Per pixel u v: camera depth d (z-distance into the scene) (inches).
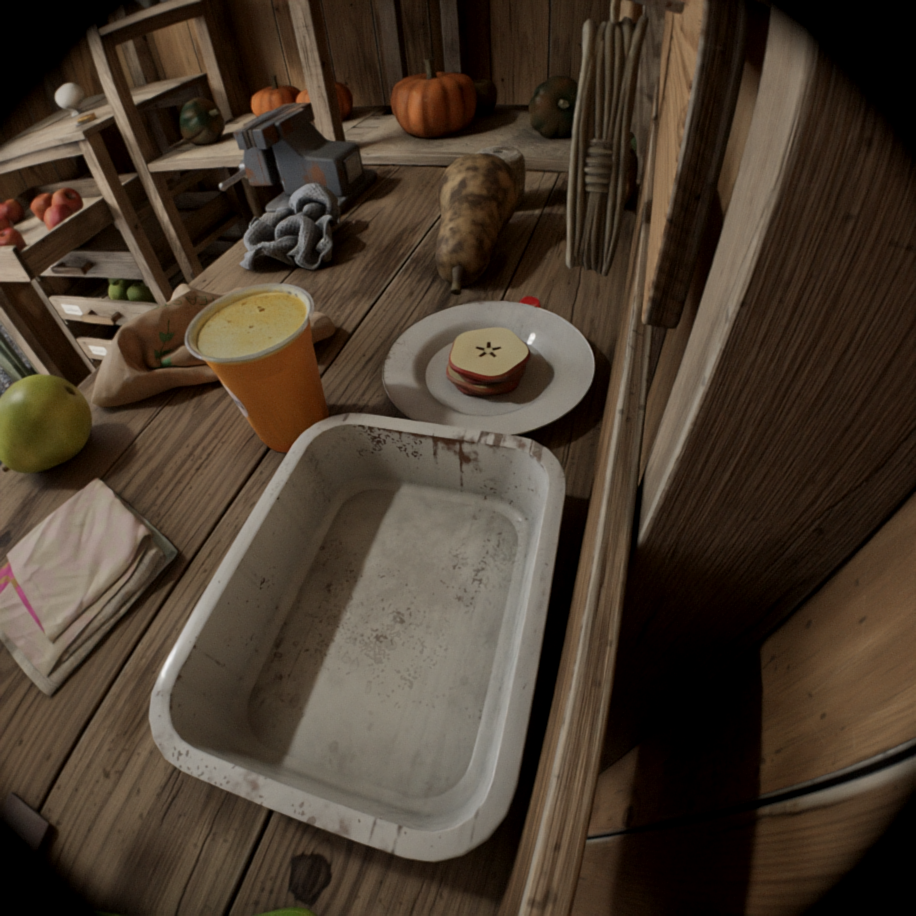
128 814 9.66
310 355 14.30
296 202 25.25
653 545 6.41
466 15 38.75
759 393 4.23
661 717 11.42
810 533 5.29
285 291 14.51
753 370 4.09
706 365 4.38
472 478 13.71
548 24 37.52
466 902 8.45
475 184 21.34
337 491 14.55
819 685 5.41
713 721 8.60
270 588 12.08
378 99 46.65
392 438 13.54
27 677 11.73
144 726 10.92
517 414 15.61
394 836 7.46
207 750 8.83
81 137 36.23
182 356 18.34
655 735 12.35
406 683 11.08
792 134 2.74
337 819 7.66
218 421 17.45
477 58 41.29
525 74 41.18
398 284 22.45
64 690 11.50
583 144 11.17
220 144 40.99
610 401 11.85
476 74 42.38
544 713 10.58
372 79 45.28
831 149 2.69
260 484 15.44
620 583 6.11
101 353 61.58
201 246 52.82
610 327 19.14
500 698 10.13
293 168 27.74
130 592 12.85
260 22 43.31
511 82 42.05
